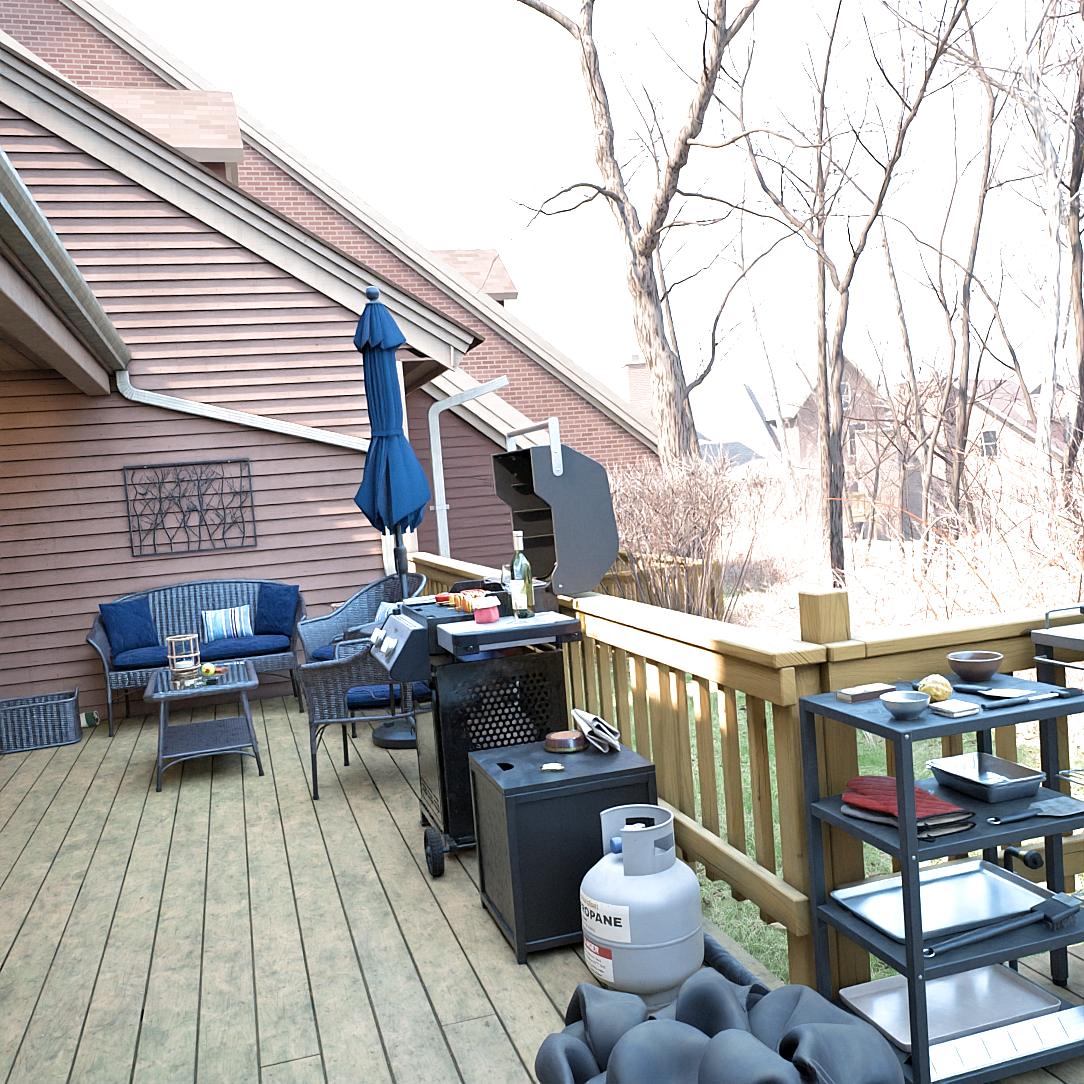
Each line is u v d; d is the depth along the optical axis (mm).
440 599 4077
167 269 6927
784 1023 2152
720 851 2818
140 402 6880
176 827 4432
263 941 3209
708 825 2978
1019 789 2286
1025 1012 2316
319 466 7258
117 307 6844
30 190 6673
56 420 6767
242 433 7109
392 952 3062
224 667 5559
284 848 4055
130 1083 2476
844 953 2534
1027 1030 2191
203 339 7002
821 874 2392
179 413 6981
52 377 6746
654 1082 1939
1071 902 2197
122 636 6653
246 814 4540
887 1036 2250
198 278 6976
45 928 3448
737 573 20239
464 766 3732
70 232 6741
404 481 5517
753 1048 1832
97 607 6883
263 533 7166
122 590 6922
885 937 2211
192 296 6982
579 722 3254
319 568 7288
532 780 2945
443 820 3747
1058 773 2545
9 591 6735
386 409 5507
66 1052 2636
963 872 2507
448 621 3679
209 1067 2512
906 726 2054
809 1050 1805
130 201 6850
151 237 6891
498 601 3636
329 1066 2473
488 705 3928
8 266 3703
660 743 3259
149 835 4352
